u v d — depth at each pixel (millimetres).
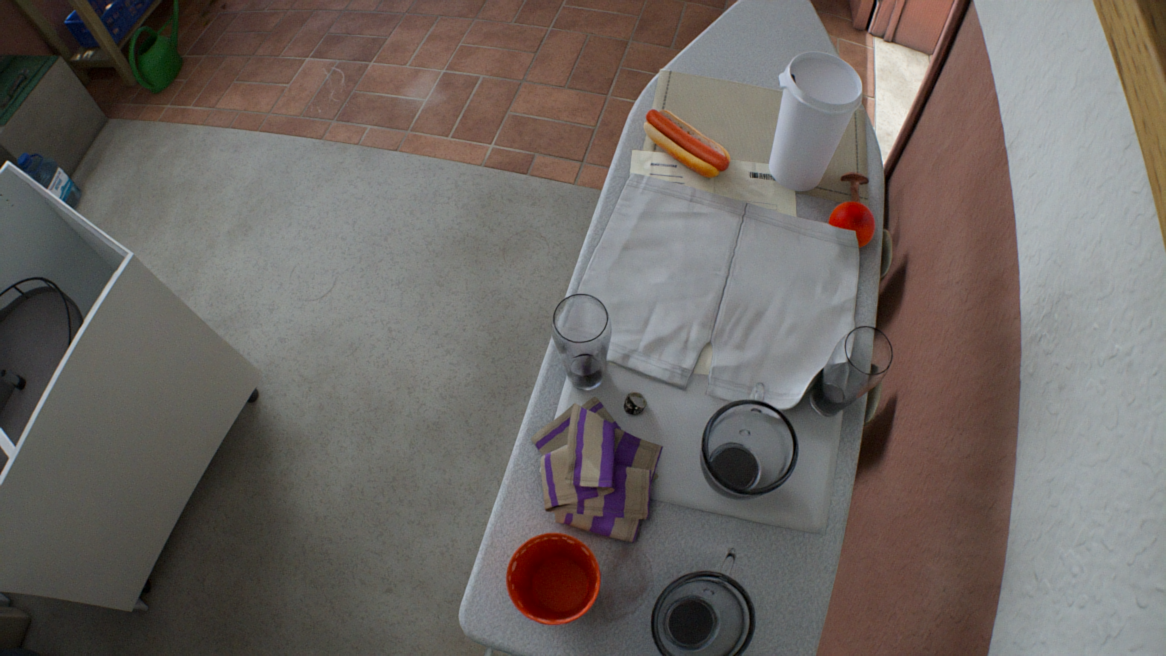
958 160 1101
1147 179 472
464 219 1875
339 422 1646
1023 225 779
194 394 1381
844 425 679
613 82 2071
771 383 701
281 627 1433
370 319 1762
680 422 692
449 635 1420
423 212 1895
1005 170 864
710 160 785
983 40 984
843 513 642
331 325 1762
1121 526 424
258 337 1761
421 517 1538
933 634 746
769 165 818
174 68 2266
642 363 719
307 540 1523
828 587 612
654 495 662
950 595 741
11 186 1271
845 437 674
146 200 2019
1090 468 501
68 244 1544
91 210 2037
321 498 1566
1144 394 436
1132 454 435
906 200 1442
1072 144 637
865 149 829
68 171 2110
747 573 624
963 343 946
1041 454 616
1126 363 475
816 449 670
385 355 1716
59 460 1019
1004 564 625
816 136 698
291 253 1869
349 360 1716
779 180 804
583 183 1904
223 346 1421
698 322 734
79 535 1119
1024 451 661
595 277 765
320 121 2085
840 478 656
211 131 2124
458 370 1687
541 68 2113
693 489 662
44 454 975
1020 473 656
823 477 658
